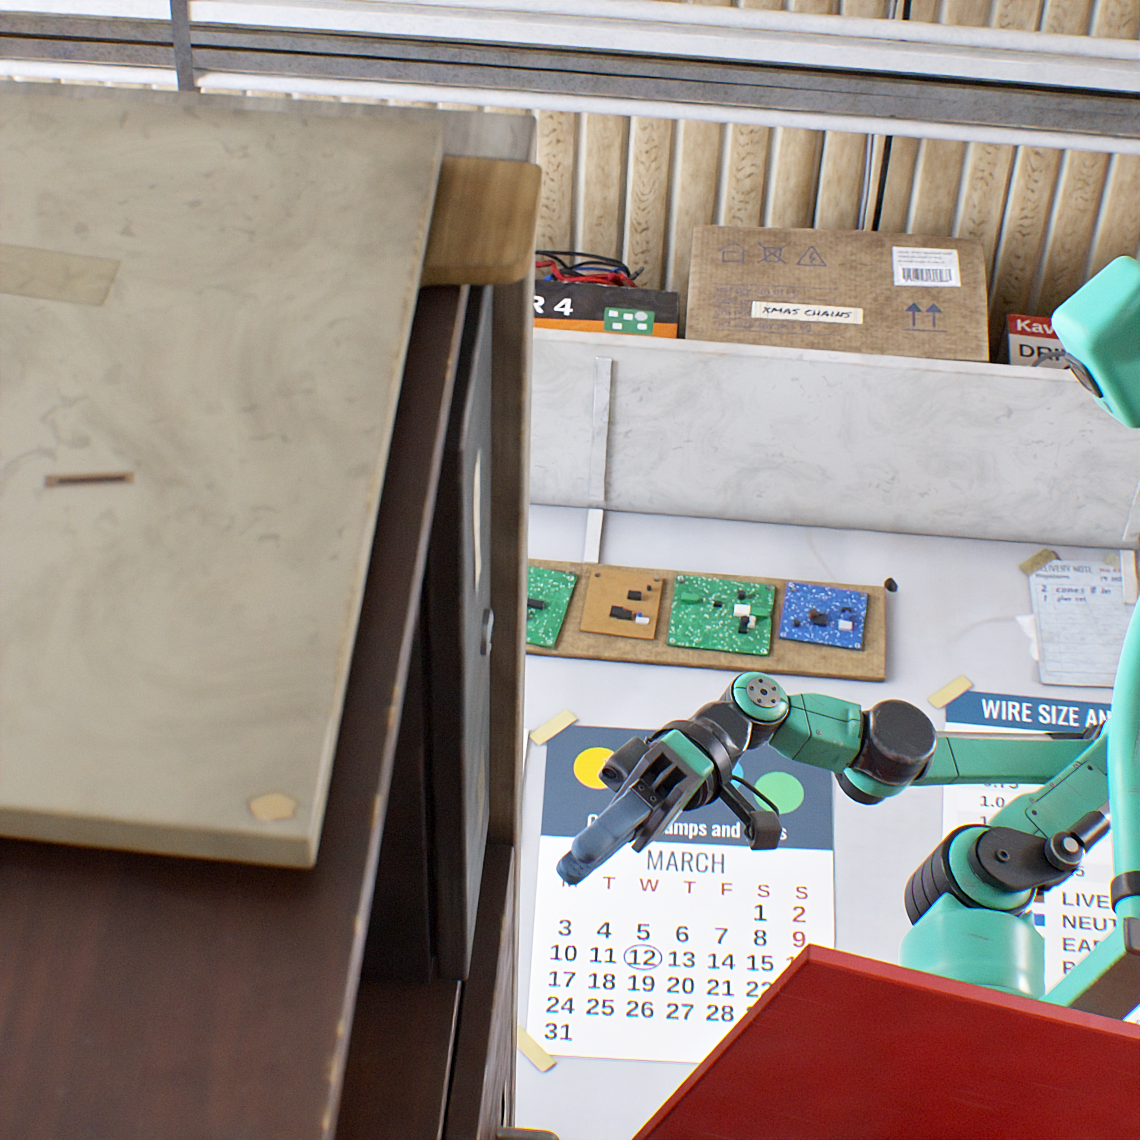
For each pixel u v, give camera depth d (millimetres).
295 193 964
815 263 2796
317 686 799
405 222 954
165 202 959
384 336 911
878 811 2598
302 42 2597
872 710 1652
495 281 974
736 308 2748
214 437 874
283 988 759
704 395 2733
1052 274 2935
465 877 1193
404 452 917
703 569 2825
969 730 2671
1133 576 2820
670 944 2479
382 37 2616
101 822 763
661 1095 2360
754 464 2805
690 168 2871
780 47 2545
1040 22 2683
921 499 2822
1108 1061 1340
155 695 795
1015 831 1597
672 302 2802
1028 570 2828
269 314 917
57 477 859
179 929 773
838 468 2797
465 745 1116
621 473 2835
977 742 1707
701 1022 2416
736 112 2616
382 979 1264
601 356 2705
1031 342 2830
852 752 1640
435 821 1160
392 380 896
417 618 1049
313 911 779
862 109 2593
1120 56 2511
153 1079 735
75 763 776
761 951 2475
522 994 2437
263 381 894
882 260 2798
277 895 783
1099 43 2507
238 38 2600
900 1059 1354
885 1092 1383
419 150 983
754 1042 1353
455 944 1236
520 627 1228
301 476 862
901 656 2743
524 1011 2423
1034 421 2716
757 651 2726
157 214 954
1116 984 1424
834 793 2613
